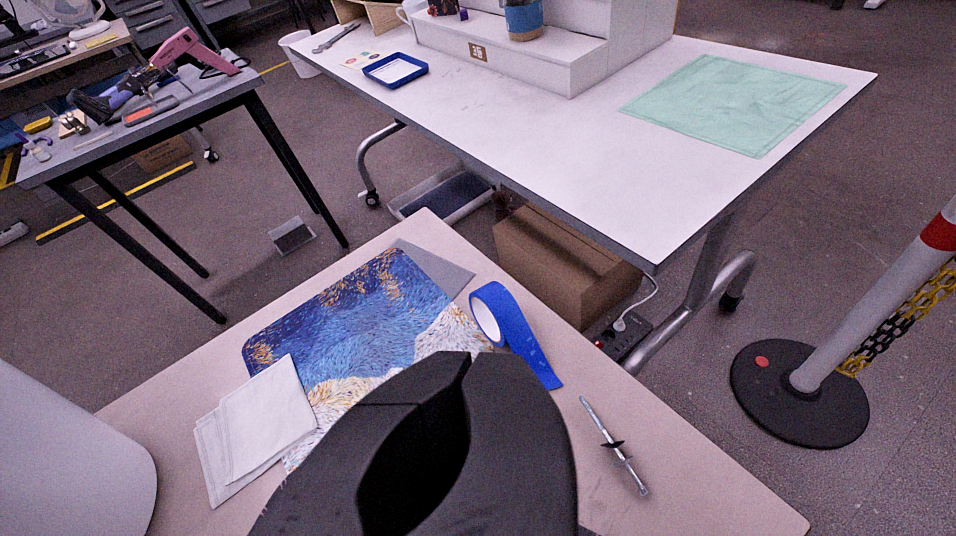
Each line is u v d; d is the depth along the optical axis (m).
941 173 1.433
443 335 0.499
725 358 1.144
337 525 0.078
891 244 1.285
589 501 0.360
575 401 0.420
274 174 2.284
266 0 4.328
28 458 0.314
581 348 0.458
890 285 0.707
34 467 0.316
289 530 0.078
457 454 0.133
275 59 3.626
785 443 0.982
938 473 0.893
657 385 1.129
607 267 1.153
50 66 1.893
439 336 0.499
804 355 1.086
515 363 0.134
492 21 0.985
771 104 0.688
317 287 0.599
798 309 1.199
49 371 1.592
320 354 0.514
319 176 2.182
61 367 1.594
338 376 0.488
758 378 1.067
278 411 0.467
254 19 4.351
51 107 2.929
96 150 1.063
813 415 0.986
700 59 0.830
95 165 1.108
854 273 1.242
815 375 0.947
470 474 0.086
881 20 2.184
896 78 1.832
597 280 1.136
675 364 1.158
